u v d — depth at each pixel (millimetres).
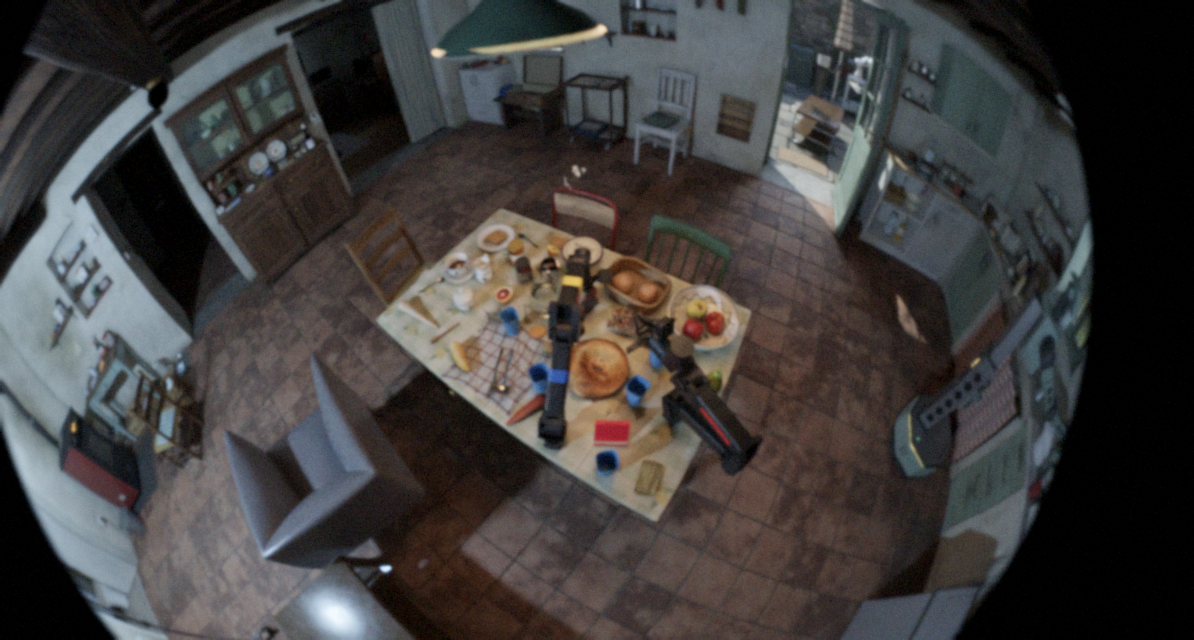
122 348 1575
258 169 2589
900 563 598
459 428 1796
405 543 1341
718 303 1199
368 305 2514
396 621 773
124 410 1575
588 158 3588
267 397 1983
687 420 850
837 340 1759
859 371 1563
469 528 1402
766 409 1596
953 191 1325
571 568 1221
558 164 3564
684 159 3415
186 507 1240
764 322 1982
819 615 666
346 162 4508
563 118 4252
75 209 940
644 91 3335
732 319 1134
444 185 3563
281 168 2545
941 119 1289
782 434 1470
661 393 1045
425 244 2926
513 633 996
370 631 721
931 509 700
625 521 1352
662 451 914
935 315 1589
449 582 1196
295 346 2298
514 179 3457
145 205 3251
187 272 3362
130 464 1224
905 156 1742
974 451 599
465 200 3308
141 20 346
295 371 2136
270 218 2596
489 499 1506
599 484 876
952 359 1275
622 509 1155
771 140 3052
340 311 2504
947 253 1555
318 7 2392
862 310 1853
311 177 2811
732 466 677
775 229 2552
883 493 985
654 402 1028
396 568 1237
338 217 3223
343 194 3177
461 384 1158
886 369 1496
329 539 911
